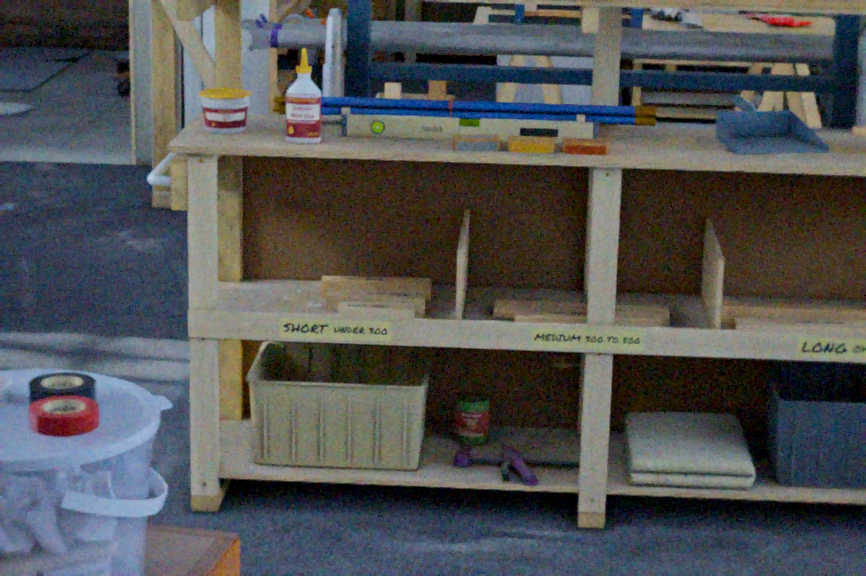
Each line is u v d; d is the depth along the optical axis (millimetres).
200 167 4513
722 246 4924
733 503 4862
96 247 7171
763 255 4924
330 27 5205
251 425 5044
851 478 4686
